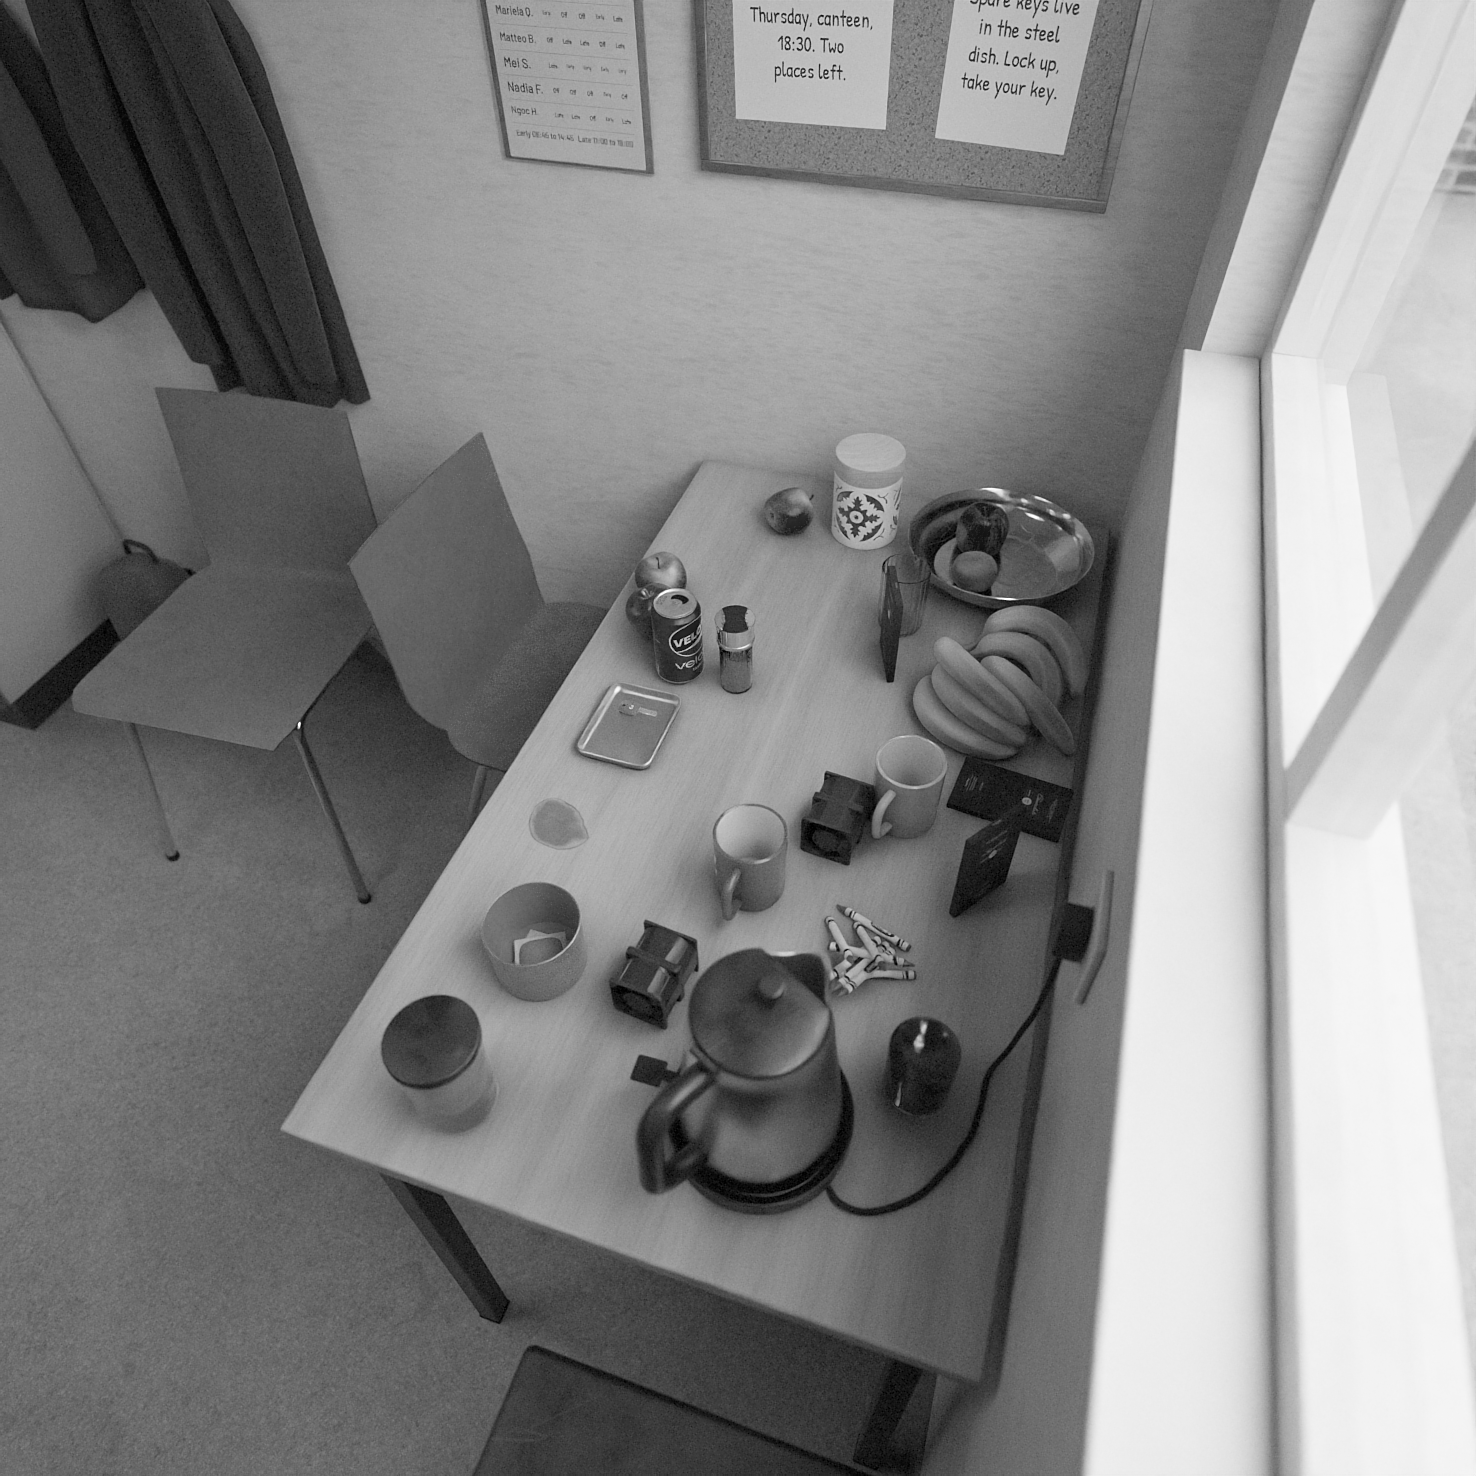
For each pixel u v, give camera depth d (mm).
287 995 1903
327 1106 999
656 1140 795
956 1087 1004
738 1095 811
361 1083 1014
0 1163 1702
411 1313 1543
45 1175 1688
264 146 1537
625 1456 882
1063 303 1418
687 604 1317
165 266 1750
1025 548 1570
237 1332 1529
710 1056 803
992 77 1247
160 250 1731
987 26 1213
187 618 1938
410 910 2025
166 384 2071
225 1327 1534
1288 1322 469
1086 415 1518
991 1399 875
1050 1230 779
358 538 1921
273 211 1602
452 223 1624
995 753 1269
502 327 1729
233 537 1995
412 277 1716
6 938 1994
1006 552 1564
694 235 1514
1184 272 1343
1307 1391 441
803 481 1707
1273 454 928
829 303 1522
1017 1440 716
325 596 1974
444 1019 923
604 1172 953
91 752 2320
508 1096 1003
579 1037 1044
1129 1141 540
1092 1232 630
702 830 1220
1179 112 1224
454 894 1163
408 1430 1443
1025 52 1219
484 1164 959
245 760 2298
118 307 1914
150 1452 1430
